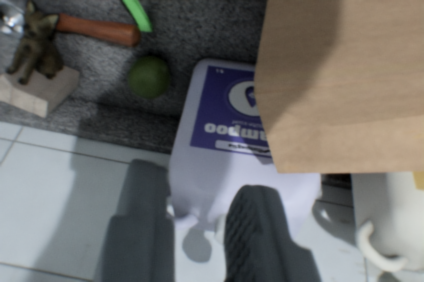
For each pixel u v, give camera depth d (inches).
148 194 3.96
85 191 23.80
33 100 21.21
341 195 25.66
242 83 20.76
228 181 17.07
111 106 27.08
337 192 25.77
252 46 21.29
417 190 17.73
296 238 23.37
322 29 13.20
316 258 22.71
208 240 22.68
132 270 3.20
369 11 13.19
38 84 22.03
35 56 20.98
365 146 13.75
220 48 21.74
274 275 3.69
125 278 3.13
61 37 23.00
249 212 4.58
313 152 14.48
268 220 4.28
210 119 19.04
